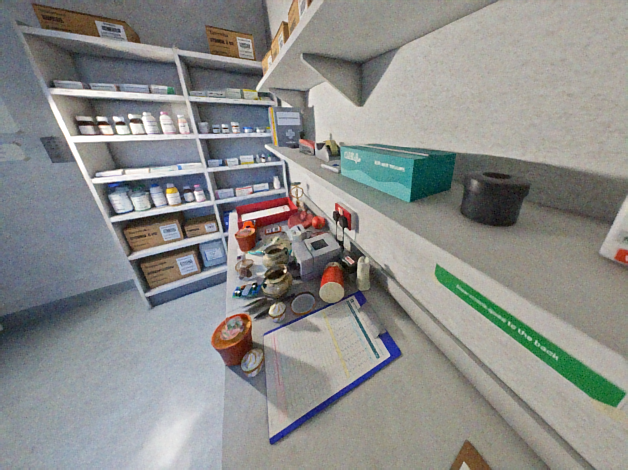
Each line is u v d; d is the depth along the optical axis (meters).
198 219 1.678
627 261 0.161
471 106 0.361
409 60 0.462
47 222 1.362
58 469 0.824
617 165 0.233
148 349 1.264
